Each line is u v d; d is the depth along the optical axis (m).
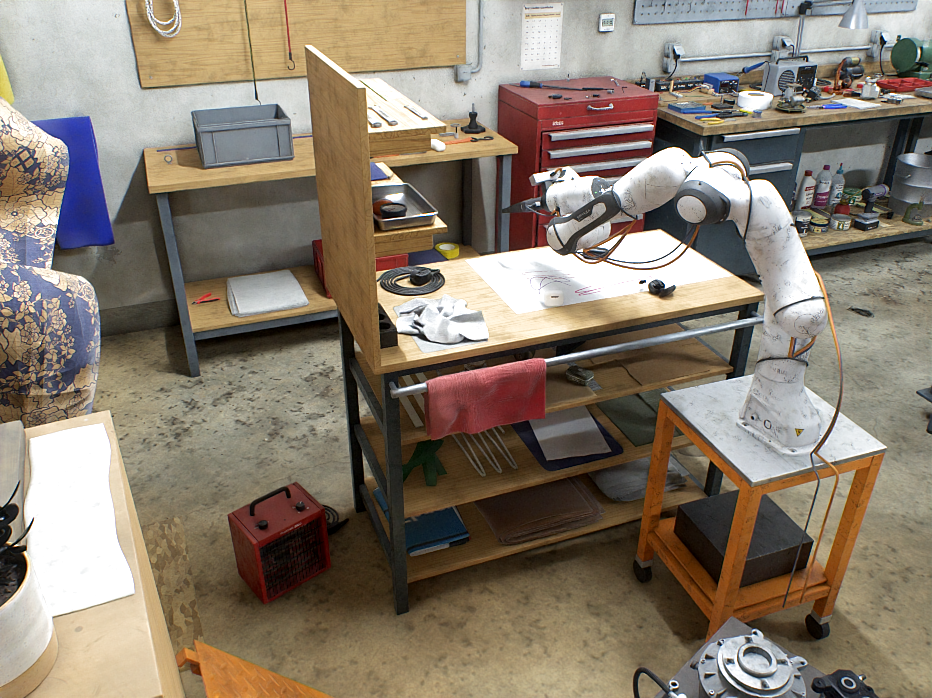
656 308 2.121
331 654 2.173
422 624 2.263
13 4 2.988
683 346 2.431
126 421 3.124
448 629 2.248
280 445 2.992
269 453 2.949
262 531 2.230
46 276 1.419
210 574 2.426
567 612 2.302
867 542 2.549
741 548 1.888
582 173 3.670
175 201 3.541
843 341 3.691
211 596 2.350
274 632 2.237
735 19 4.116
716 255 3.939
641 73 4.069
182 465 2.886
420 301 2.100
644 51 4.017
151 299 3.710
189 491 2.761
